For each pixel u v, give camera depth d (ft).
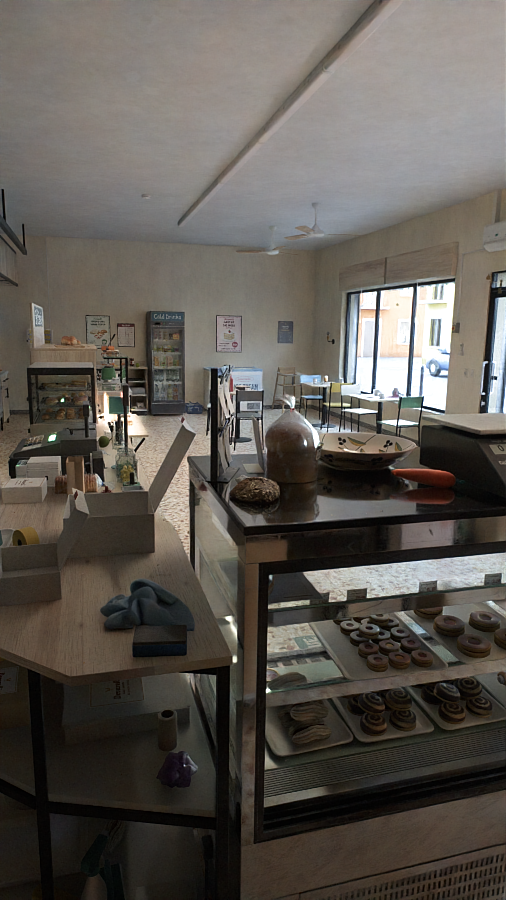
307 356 41.694
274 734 5.355
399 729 5.431
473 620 5.900
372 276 32.252
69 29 10.916
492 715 5.669
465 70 12.367
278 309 40.506
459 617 6.124
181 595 4.973
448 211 25.802
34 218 30.046
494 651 5.479
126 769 4.739
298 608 4.770
